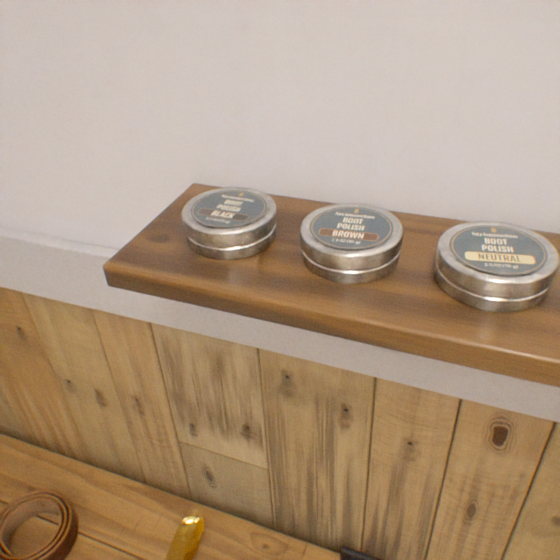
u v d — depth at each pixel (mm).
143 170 553
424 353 355
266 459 776
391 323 354
